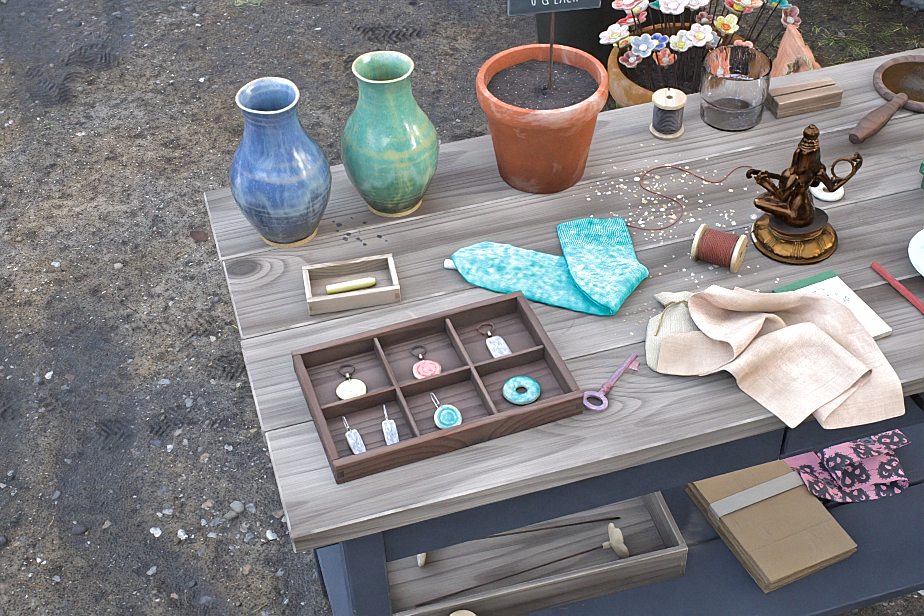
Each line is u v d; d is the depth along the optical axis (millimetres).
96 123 3029
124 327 2488
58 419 2310
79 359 2426
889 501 1739
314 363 1294
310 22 3338
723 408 1240
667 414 1237
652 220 1462
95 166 2897
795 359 1263
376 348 1294
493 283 1378
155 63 3224
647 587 1649
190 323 2490
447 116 2998
